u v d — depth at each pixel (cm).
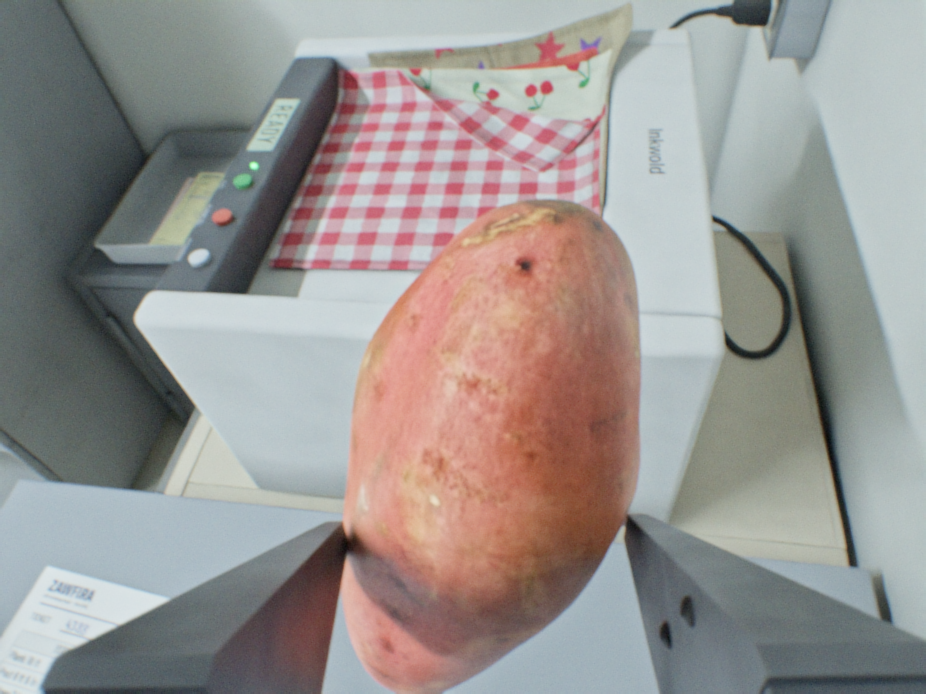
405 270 49.2
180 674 9.7
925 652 9.5
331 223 52.8
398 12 111.7
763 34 75.5
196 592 12.9
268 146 53.9
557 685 45.6
